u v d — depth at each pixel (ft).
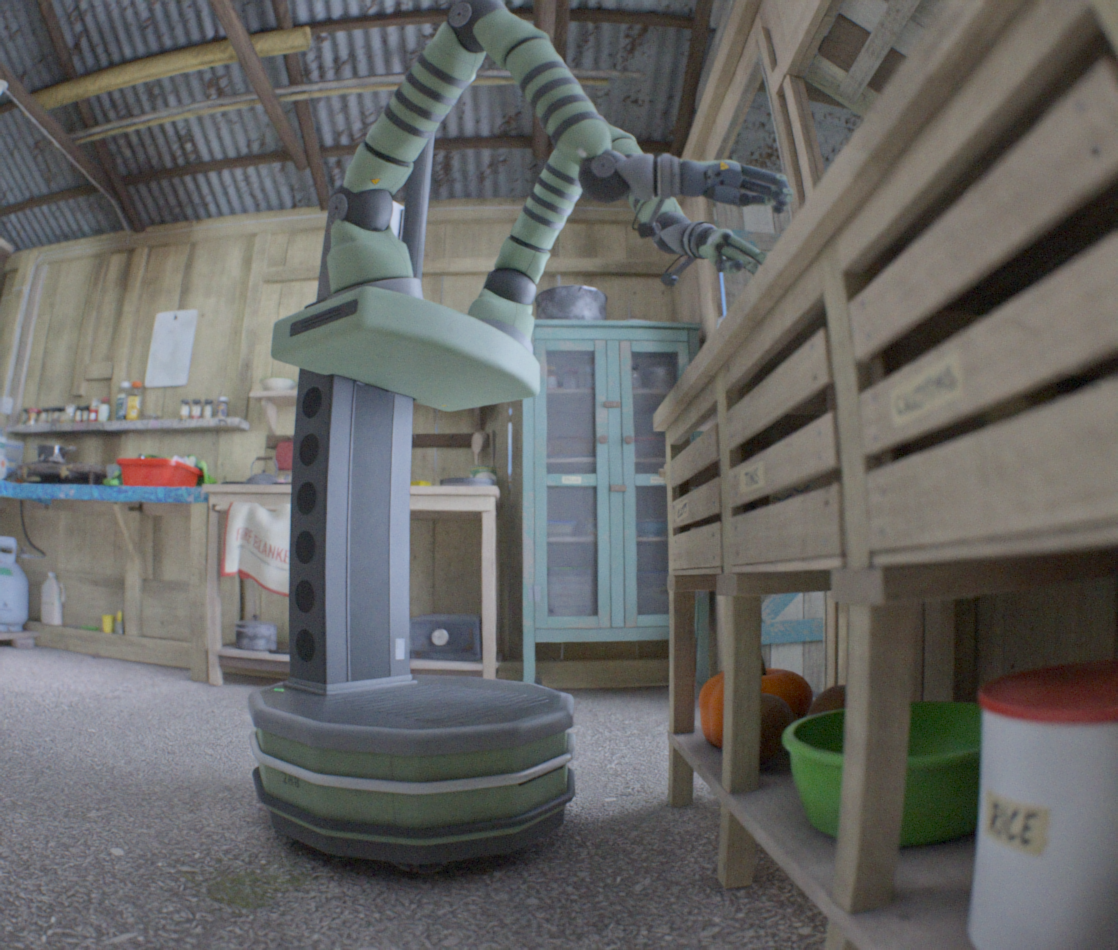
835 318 1.997
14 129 8.422
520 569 10.236
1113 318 0.822
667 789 4.697
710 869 3.165
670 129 10.239
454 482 8.853
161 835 3.072
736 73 7.232
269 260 10.900
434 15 8.106
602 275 11.070
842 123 8.849
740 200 2.984
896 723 1.712
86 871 2.353
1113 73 0.700
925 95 1.251
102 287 10.655
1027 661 2.722
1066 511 0.963
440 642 8.835
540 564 8.794
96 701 6.127
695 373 3.605
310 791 3.105
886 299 1.641
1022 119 1.249
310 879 2.897
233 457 10.313
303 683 4.045
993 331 1.179
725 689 3.186
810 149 5.312
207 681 8.483
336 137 10.061
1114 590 2.155
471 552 10.247
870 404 1.766
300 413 4.400
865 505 1.820
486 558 8.727
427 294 10.895
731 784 2.995
